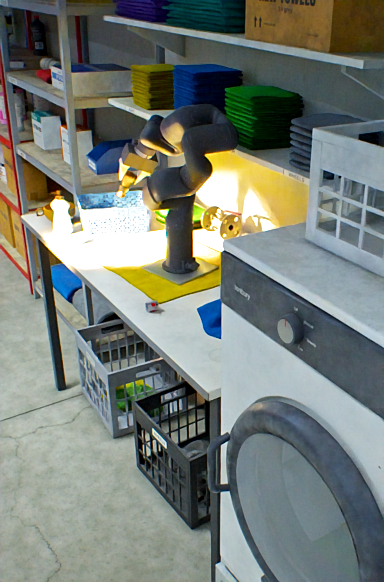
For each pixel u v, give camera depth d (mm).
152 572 2111
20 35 4250
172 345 1759
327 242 1271
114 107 3309
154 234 2487
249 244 1296
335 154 1188
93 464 2560
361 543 1097
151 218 2645
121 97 2712
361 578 1128
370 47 1641
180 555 2182
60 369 2944
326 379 1145
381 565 1091
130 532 2259
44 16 3805
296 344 1181
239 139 1997
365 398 1057
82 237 2346
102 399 2933
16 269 4146
